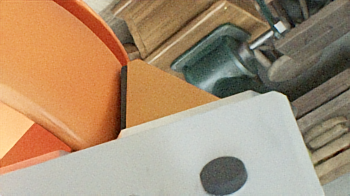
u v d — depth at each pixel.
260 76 2.756
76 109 0.120
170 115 0.109
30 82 0.114
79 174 0.089
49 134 0.129
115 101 0.134
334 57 2.548
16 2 0.129
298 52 1.987
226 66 0.664
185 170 0.079
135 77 0.133
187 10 0.664
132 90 0.129
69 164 0.092
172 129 0.088
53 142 0.125
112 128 0.128
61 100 0.117
